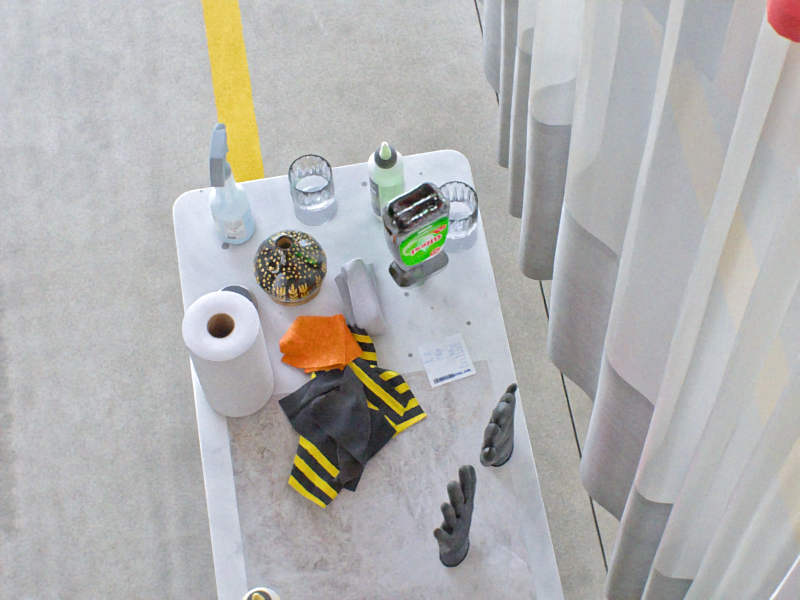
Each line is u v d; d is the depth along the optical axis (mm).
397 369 2727
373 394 2692
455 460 2650
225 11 3981
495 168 3756
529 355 3539
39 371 3558
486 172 3752
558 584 2552
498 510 2609
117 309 3621
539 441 3448
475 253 2822
